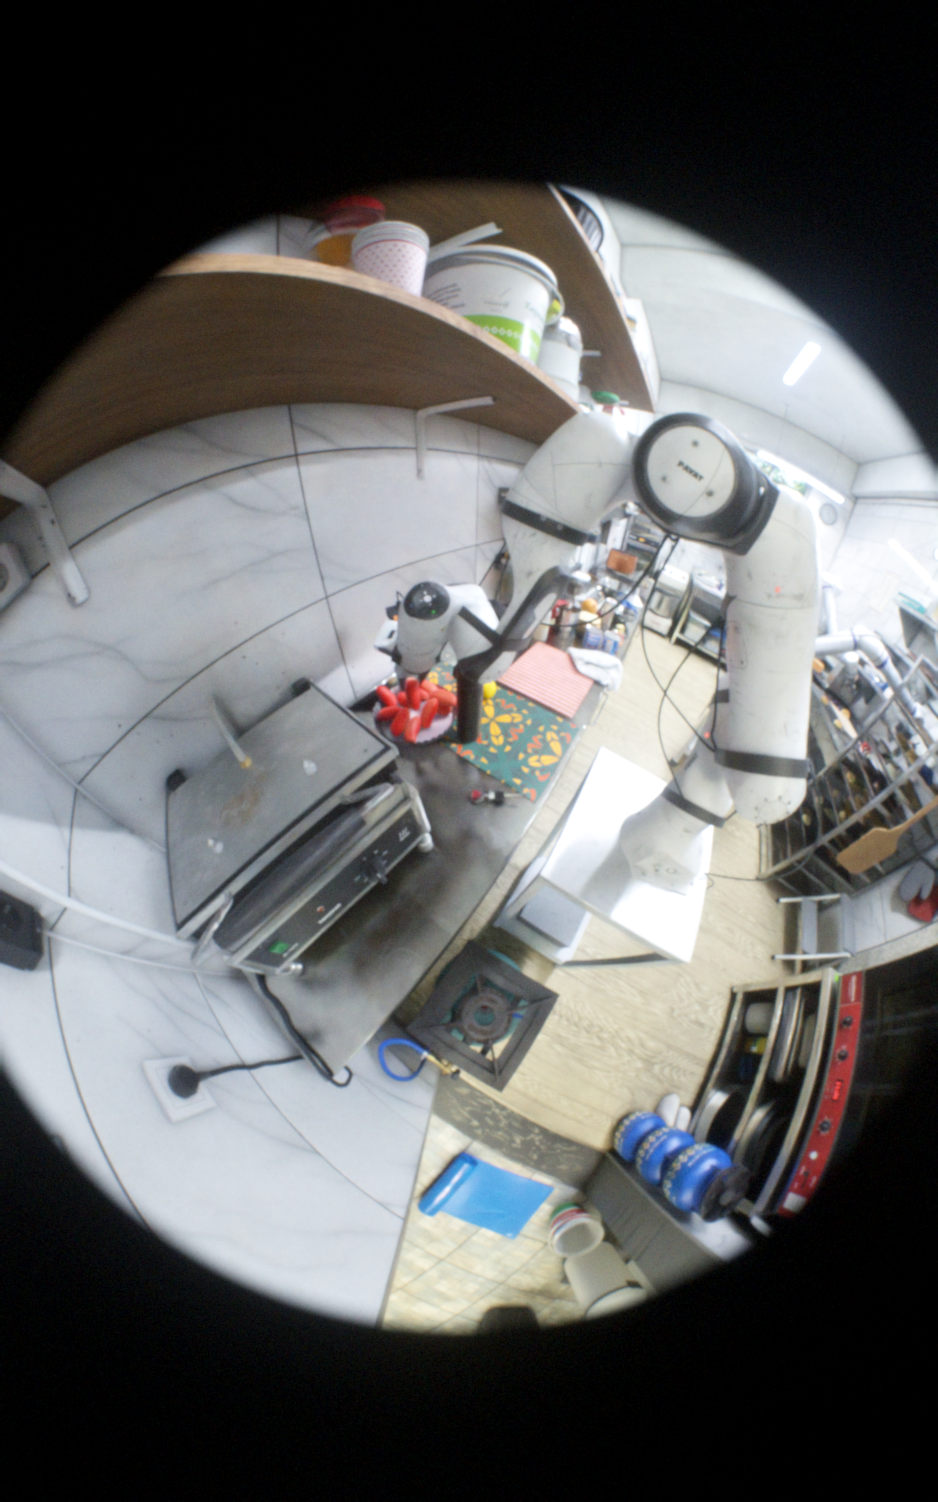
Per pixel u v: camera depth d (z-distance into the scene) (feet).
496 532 2.885
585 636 3.430
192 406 0.346
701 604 9.534
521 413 1.304
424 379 0.773
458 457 1.843
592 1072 2.381
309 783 1.107
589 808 1.897
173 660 1.053
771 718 0.618
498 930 3.848
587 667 3.074
